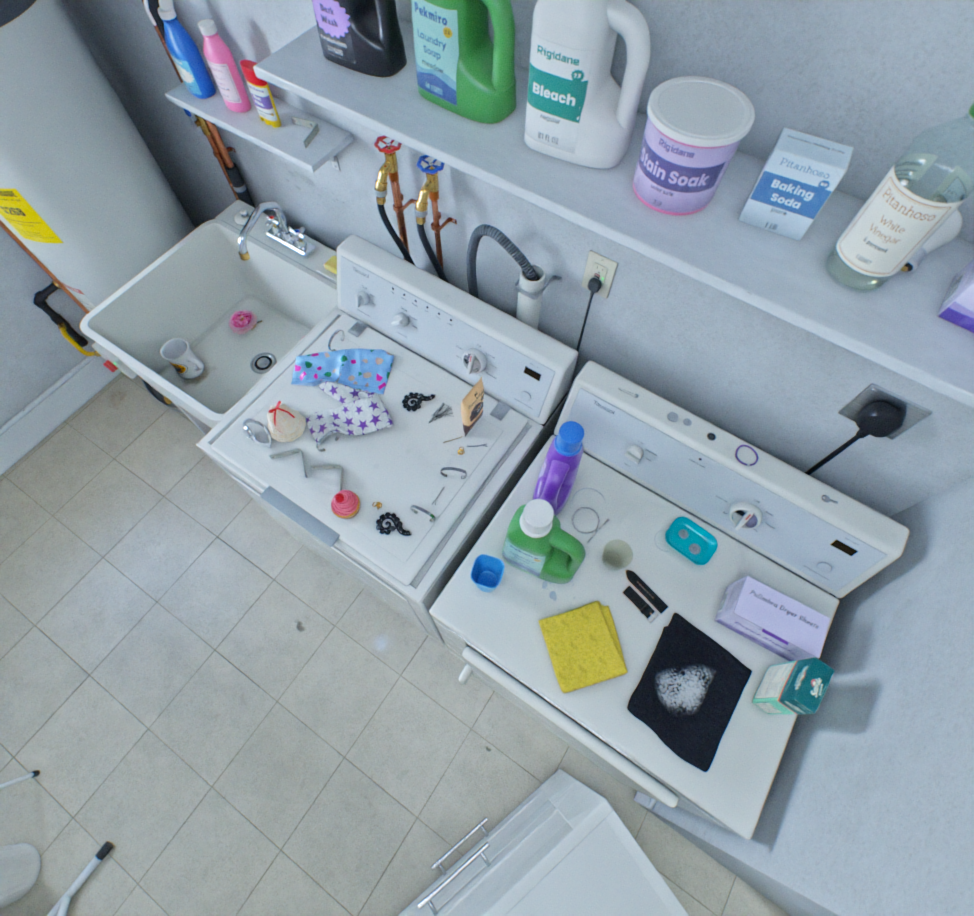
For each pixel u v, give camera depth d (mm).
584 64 733
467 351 1372
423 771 1850
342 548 1266
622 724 1102
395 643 2030
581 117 793
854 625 1194
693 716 1099
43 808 1798
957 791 728
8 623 2054
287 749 1876
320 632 2046
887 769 867
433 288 1379
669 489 1295
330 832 1773
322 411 1392
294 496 1302
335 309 1569
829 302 739
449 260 1545
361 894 1703
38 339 2182
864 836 834
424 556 1240
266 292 1978
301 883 1714
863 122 757
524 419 1399
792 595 1218
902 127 736
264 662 1999
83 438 2399
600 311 1351
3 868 1594
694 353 1277
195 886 1710
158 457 2361
